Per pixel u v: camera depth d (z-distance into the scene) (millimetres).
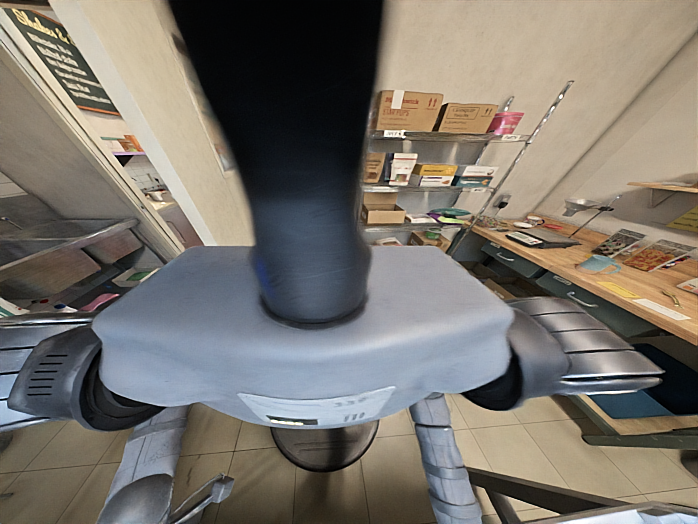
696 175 973
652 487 841
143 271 1814
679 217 1021
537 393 141
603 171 1288
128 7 381
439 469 321
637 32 946
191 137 559
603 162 1286
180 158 510
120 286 1651
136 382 122
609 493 823
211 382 135
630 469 888
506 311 129
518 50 964
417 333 111
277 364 101
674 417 938
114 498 236
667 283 912
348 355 101
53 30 1450
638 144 1144
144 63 412
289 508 769
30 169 1207
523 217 1772
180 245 1850
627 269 1019
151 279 148
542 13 881
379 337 107
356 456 747
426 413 373
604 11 889
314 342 103
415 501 792
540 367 136
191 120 562
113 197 1374
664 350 1086
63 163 1195
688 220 997
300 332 108
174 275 153
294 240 64
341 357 101
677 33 958
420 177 1157
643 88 1115
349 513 762
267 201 54
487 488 713
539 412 1077
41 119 1034
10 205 1207
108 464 864
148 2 429
